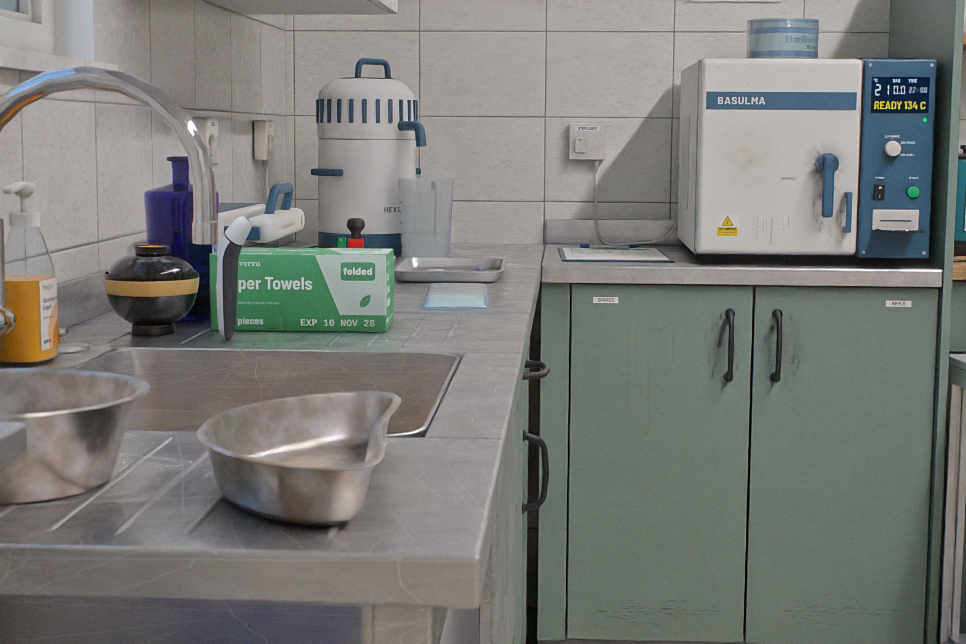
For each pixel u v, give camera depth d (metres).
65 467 1.075
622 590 3.157
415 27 3.637
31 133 1.935
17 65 1.813
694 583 3.146
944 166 3.026
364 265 1.996
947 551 3.106
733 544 3.132
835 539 3.118
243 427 1.196
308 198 3.701
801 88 3.027
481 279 2.677
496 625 1.343
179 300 1.938
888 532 3.110
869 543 3.115
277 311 2.006
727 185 3.058
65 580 0.965
